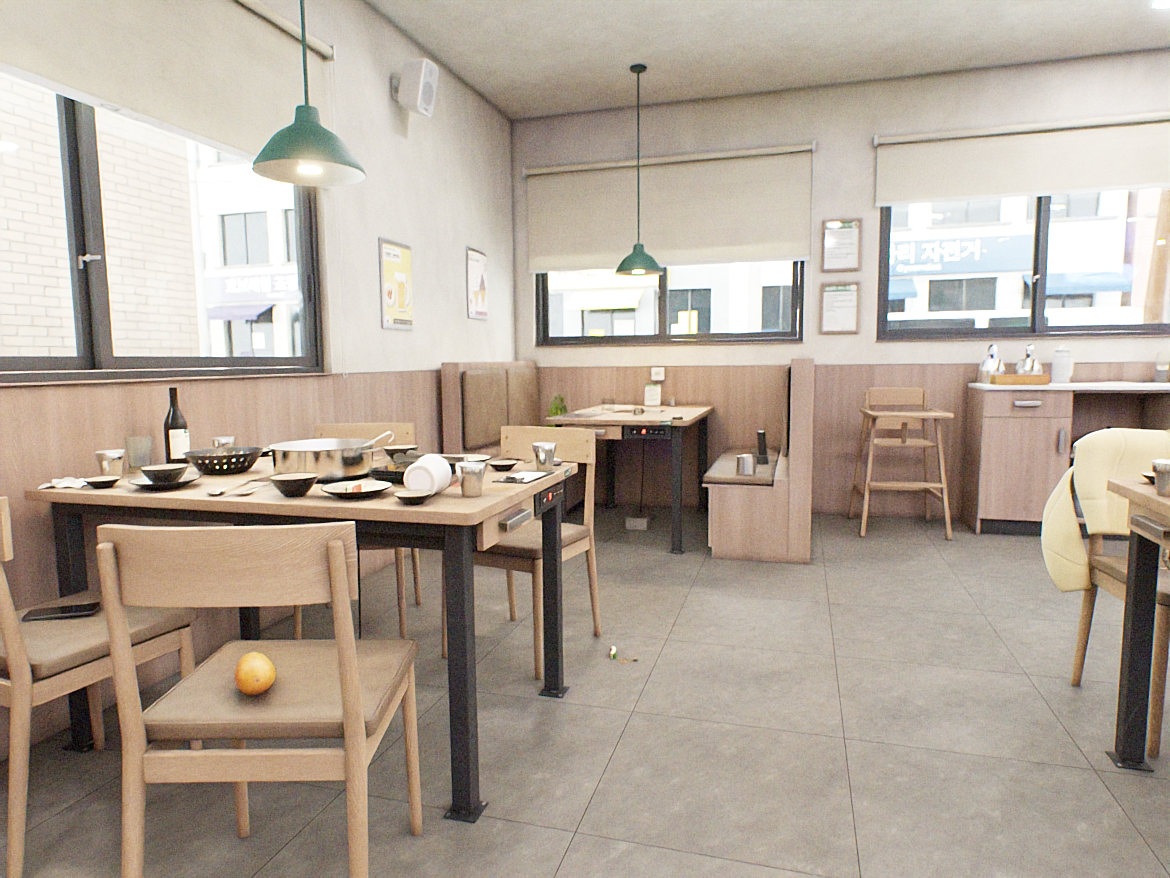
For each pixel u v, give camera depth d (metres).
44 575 2.109
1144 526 1.706
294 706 1.319
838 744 2.040
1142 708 1.893
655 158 5.070
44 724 2.117
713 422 5.199
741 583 3.509
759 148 4.876
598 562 3.901
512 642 2.806
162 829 1.701
